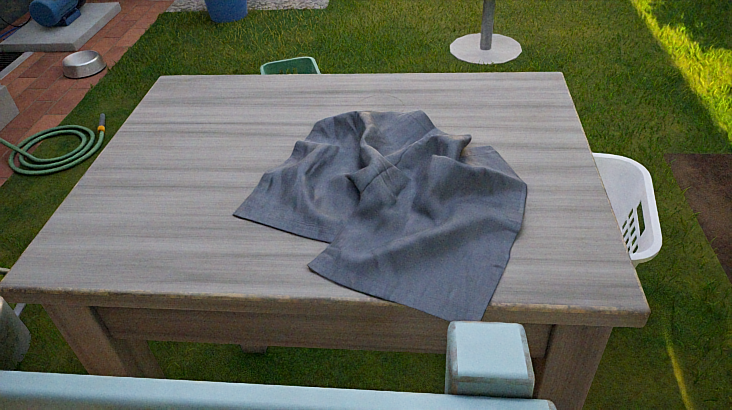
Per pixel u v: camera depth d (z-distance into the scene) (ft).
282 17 10.107
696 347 4.415
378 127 2.581
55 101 8.183
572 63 8.126
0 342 4.454
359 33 9.281
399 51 8.763
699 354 4.366
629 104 7.191
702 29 8.651
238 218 2.231
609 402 4.107
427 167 2.266
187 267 2.039
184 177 2.463
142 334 2.285
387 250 1.963
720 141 6.469
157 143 2.687
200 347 4.696
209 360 4.592
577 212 2.140
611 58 8.172
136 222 2.249
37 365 4.654
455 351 0.894
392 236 2.081
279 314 2.109
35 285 2.015
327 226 2.133
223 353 4.636
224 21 10.034
